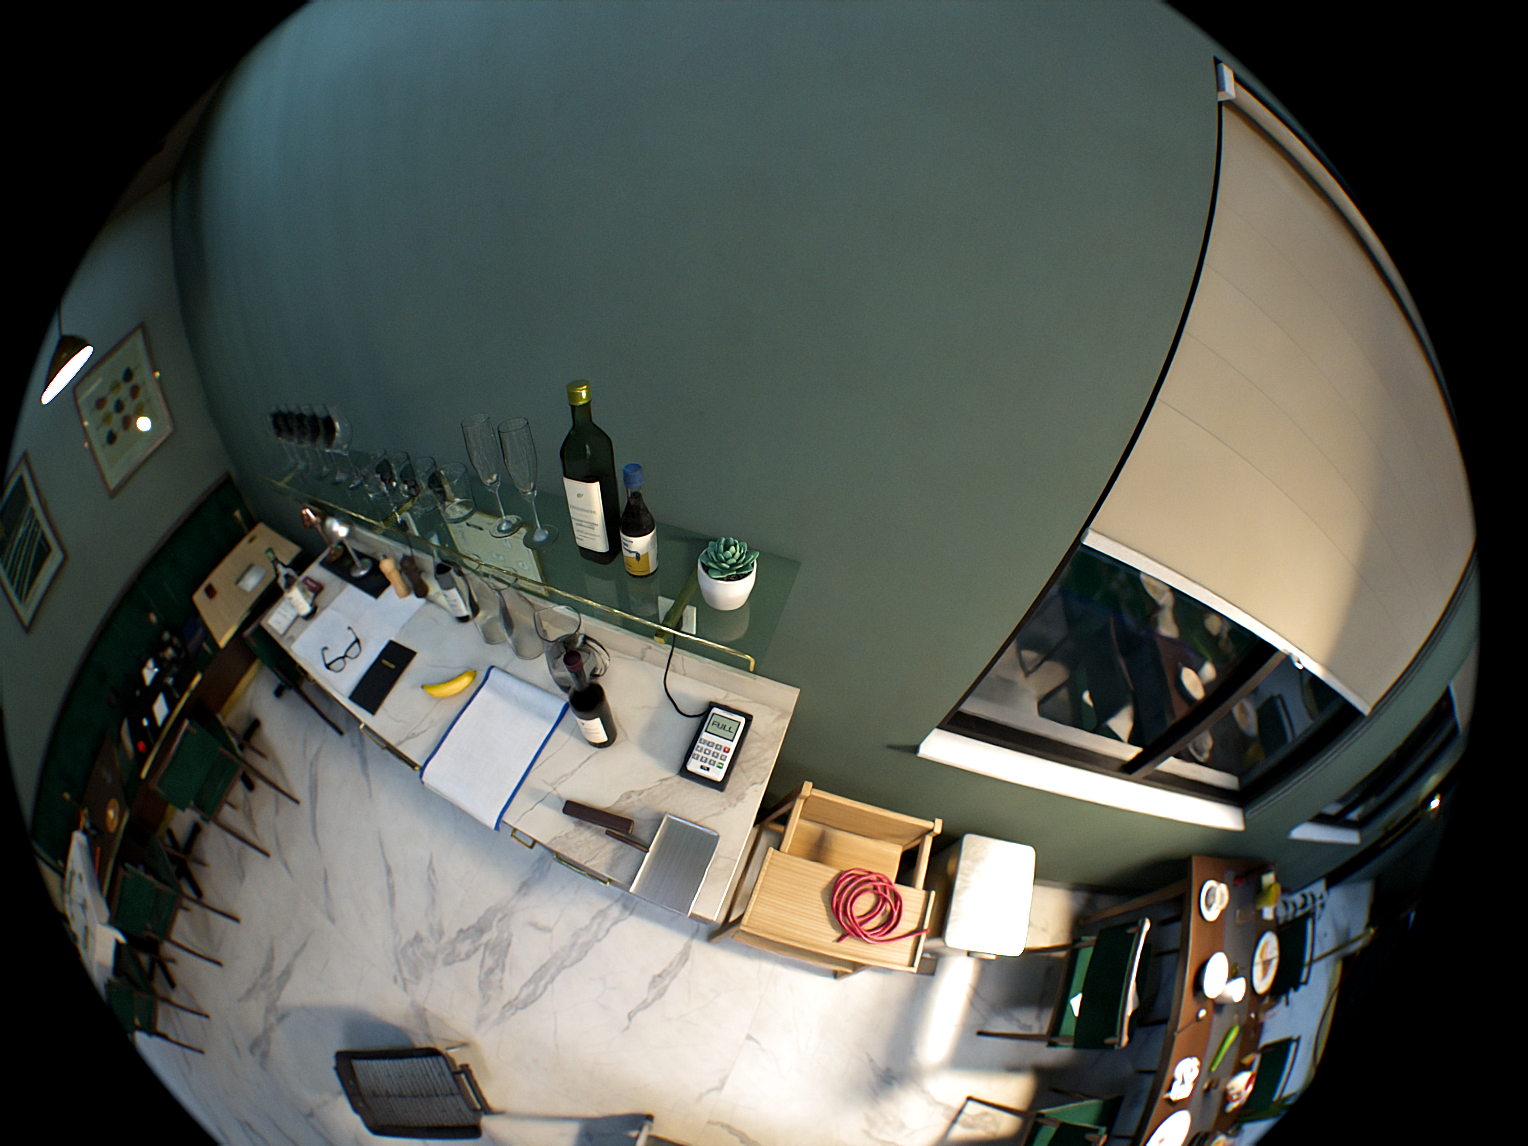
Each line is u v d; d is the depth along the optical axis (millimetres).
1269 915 601
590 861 804
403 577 1260
